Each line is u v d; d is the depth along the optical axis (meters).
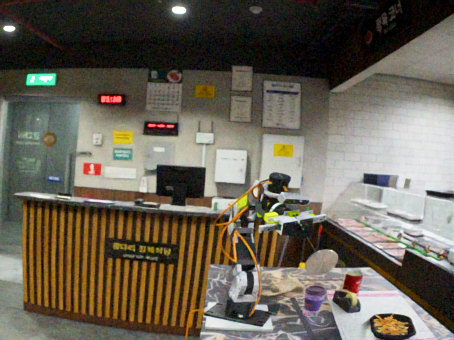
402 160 3.573
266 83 3.872
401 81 3.579
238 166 3.790
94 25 3.613
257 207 1.057
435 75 3.229
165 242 2.531
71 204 2.561
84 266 2.631
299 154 3.698
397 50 2.018
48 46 4.320
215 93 3.971
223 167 3.817
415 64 3.023
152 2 2.927
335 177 3.724
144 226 2.581
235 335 1.047
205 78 3.991
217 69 3.970
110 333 2.497
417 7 1.635
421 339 0.824
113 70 4.171
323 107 3.759
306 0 2.367
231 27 3.399
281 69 3.846
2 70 4.427
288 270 1.760
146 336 2.485
